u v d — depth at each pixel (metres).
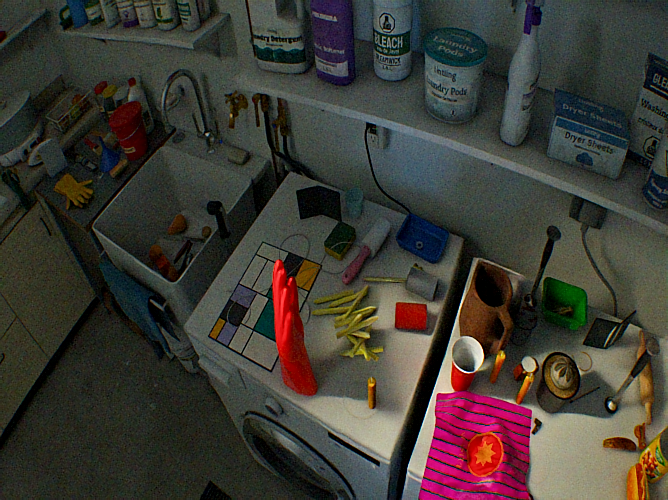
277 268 0.872
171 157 1.817
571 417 0.884
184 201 1.959
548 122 0.813
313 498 1.401
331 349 1.066
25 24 1.755
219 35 1.407
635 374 0.773
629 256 1.040
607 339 0.947
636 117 0.708
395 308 1.124
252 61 1.115
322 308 1.144
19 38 1.893
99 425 1.921
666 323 1.070
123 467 1.788
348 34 0.907
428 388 1.381
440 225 1.388
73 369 2.128
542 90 0.931
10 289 1.731
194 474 1.771
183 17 1.243
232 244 1.563
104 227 1.584
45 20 2.012
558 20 0.826
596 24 0.779
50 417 1.942
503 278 0.937
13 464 1.759
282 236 1.315
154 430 1.905
